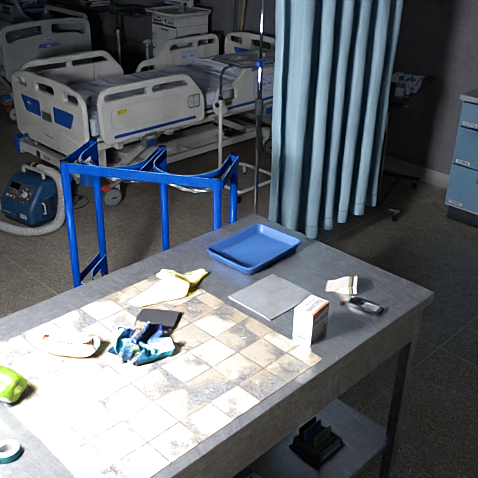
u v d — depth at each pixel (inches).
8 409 61.65
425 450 105.60
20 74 177.42
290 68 123.78
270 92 205.69
